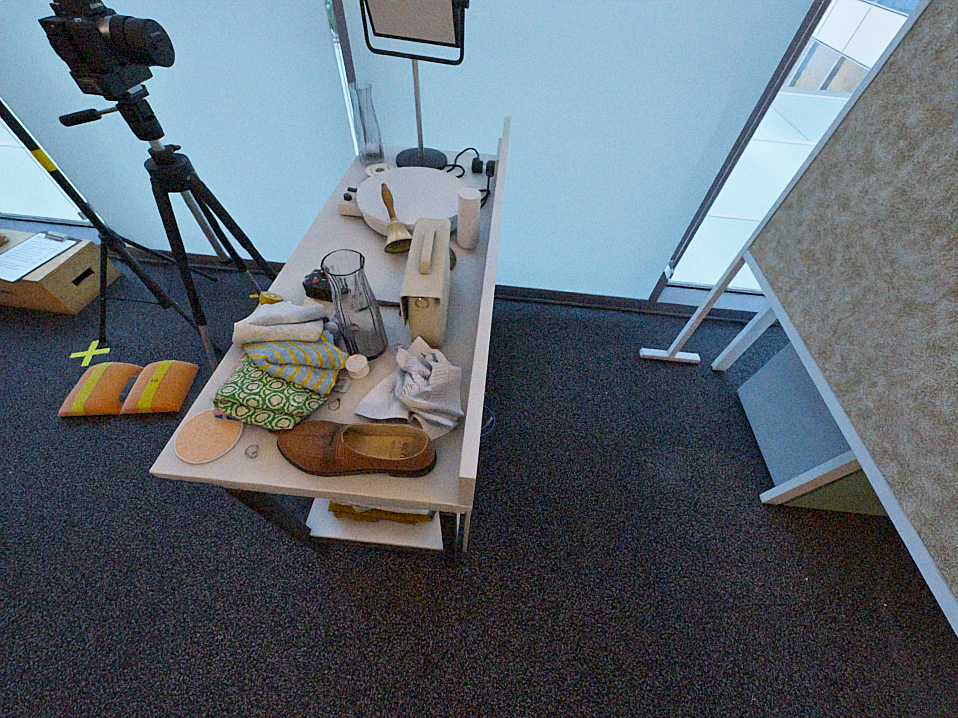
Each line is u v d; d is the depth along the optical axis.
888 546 1.285
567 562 1.199
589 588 1.158
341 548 1.187
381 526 1.048
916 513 0.706
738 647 1.087
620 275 1.739
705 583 1.184
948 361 0.682
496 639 1.067
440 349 0.743
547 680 1.018
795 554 1.253
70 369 1.535
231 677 0.986
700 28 1.049
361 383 0.683
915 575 1.233
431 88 1.219
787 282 1.073
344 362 0.668
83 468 1.295
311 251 0.909
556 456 1.420
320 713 0.953
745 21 1.029
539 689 1.005
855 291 0.870
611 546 1.236
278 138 1.386
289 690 0.976
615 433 1.495
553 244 1.640
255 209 1.633
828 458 1.177
